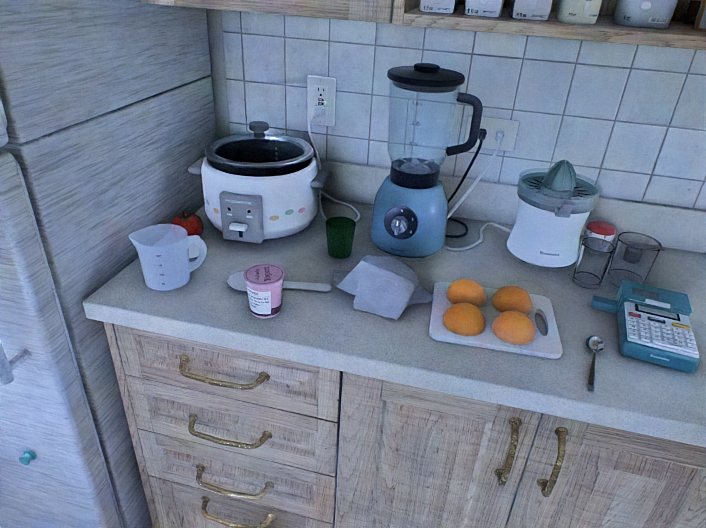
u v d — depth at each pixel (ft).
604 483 2.887
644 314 2.982
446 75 3.182
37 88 2.550
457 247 3.839
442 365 2.702
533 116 3.819
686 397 2.589
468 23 2.692
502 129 3.897
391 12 2.769
